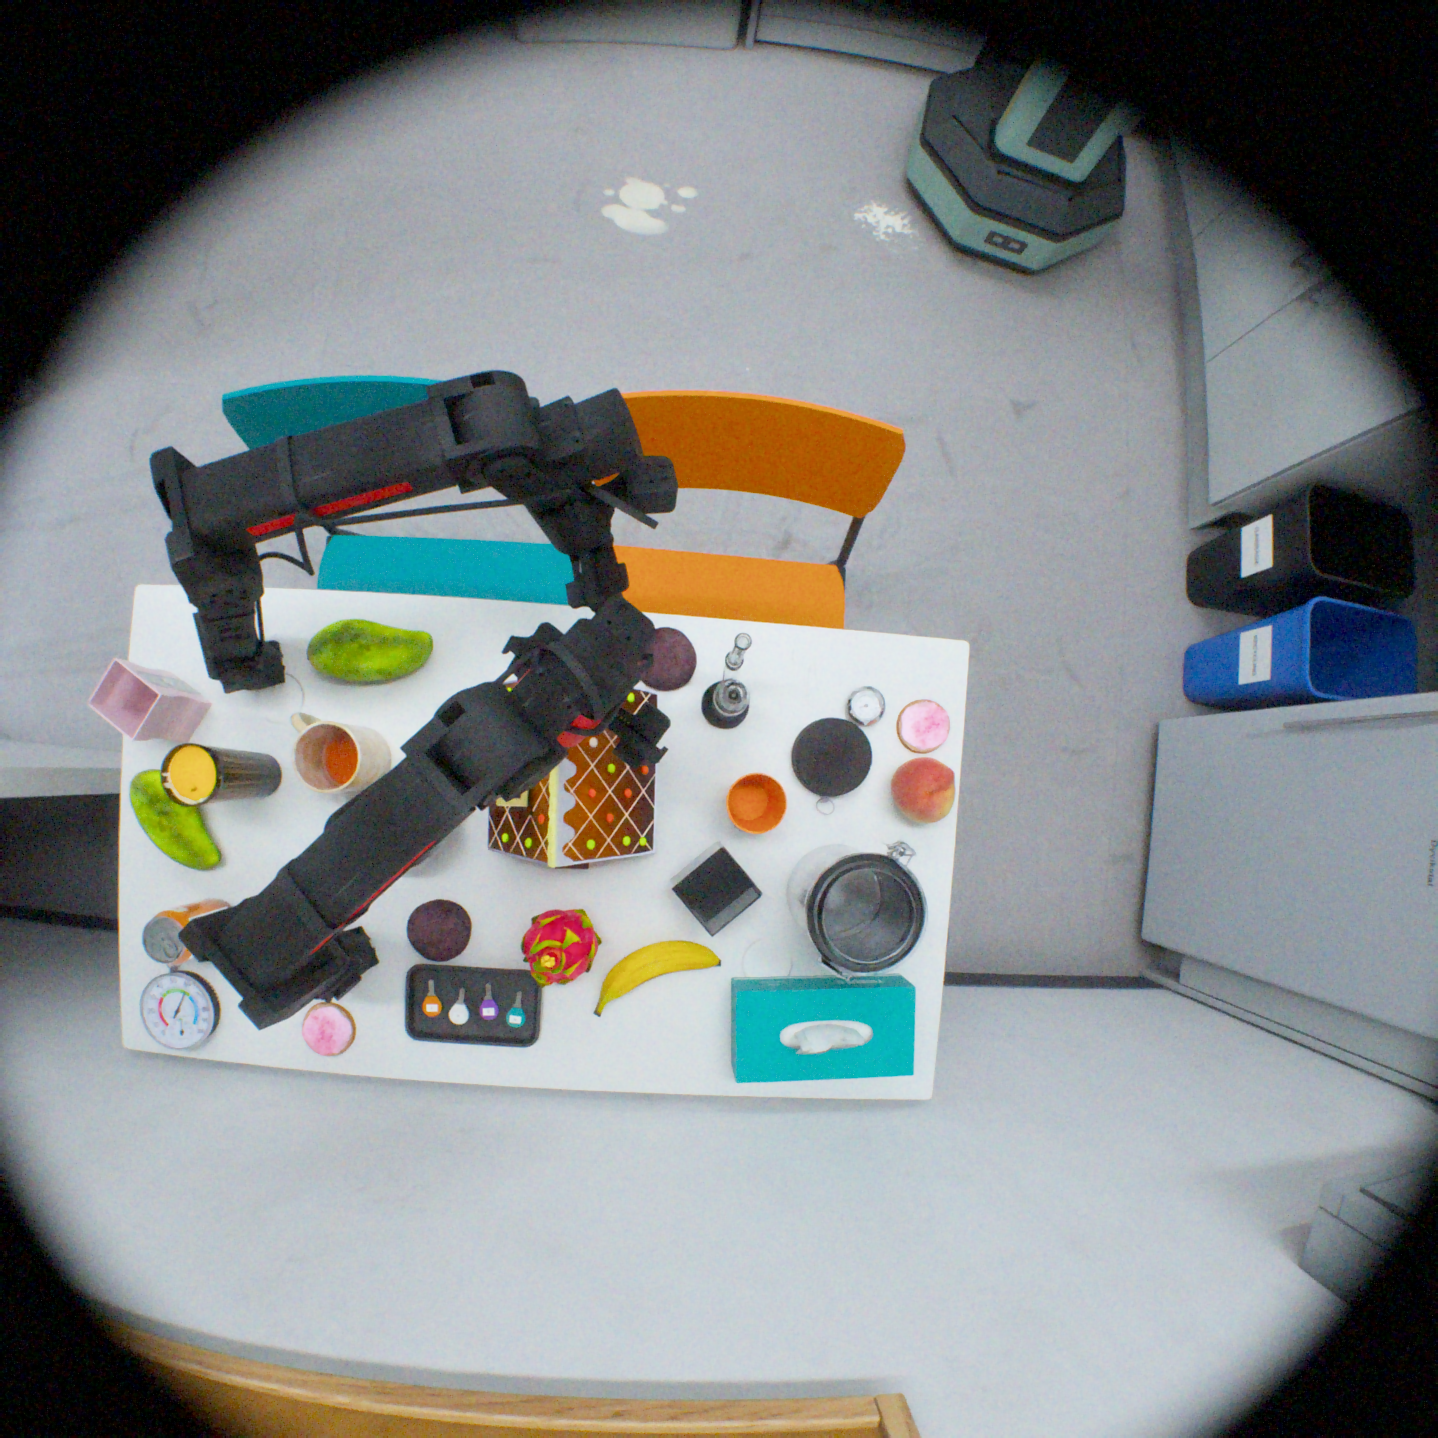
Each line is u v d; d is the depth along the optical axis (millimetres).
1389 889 1031
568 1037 895
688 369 1603
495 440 475
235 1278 508
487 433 475
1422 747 981
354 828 449
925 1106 961
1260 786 1340
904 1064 868
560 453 531
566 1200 688
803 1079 859
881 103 1613
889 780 916
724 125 1585
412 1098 873
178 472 445
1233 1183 750
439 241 1545
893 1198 728
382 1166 711
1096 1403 442
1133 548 1701
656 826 895
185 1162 657
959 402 1655
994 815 1695
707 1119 888
